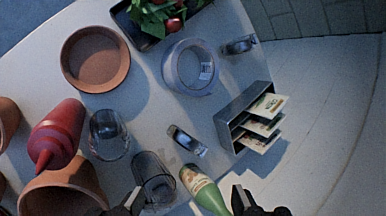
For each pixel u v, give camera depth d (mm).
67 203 314
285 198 190
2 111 235
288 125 315
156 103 327
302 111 295
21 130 331
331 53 263
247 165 346
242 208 76
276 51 614
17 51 304
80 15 295
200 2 204
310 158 192
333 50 256
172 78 274
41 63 309
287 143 284
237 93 327
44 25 297
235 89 326
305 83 336
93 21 298
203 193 255
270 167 284
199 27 301
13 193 361
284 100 218
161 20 209
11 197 363
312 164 179
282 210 50
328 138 169
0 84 314
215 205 224
